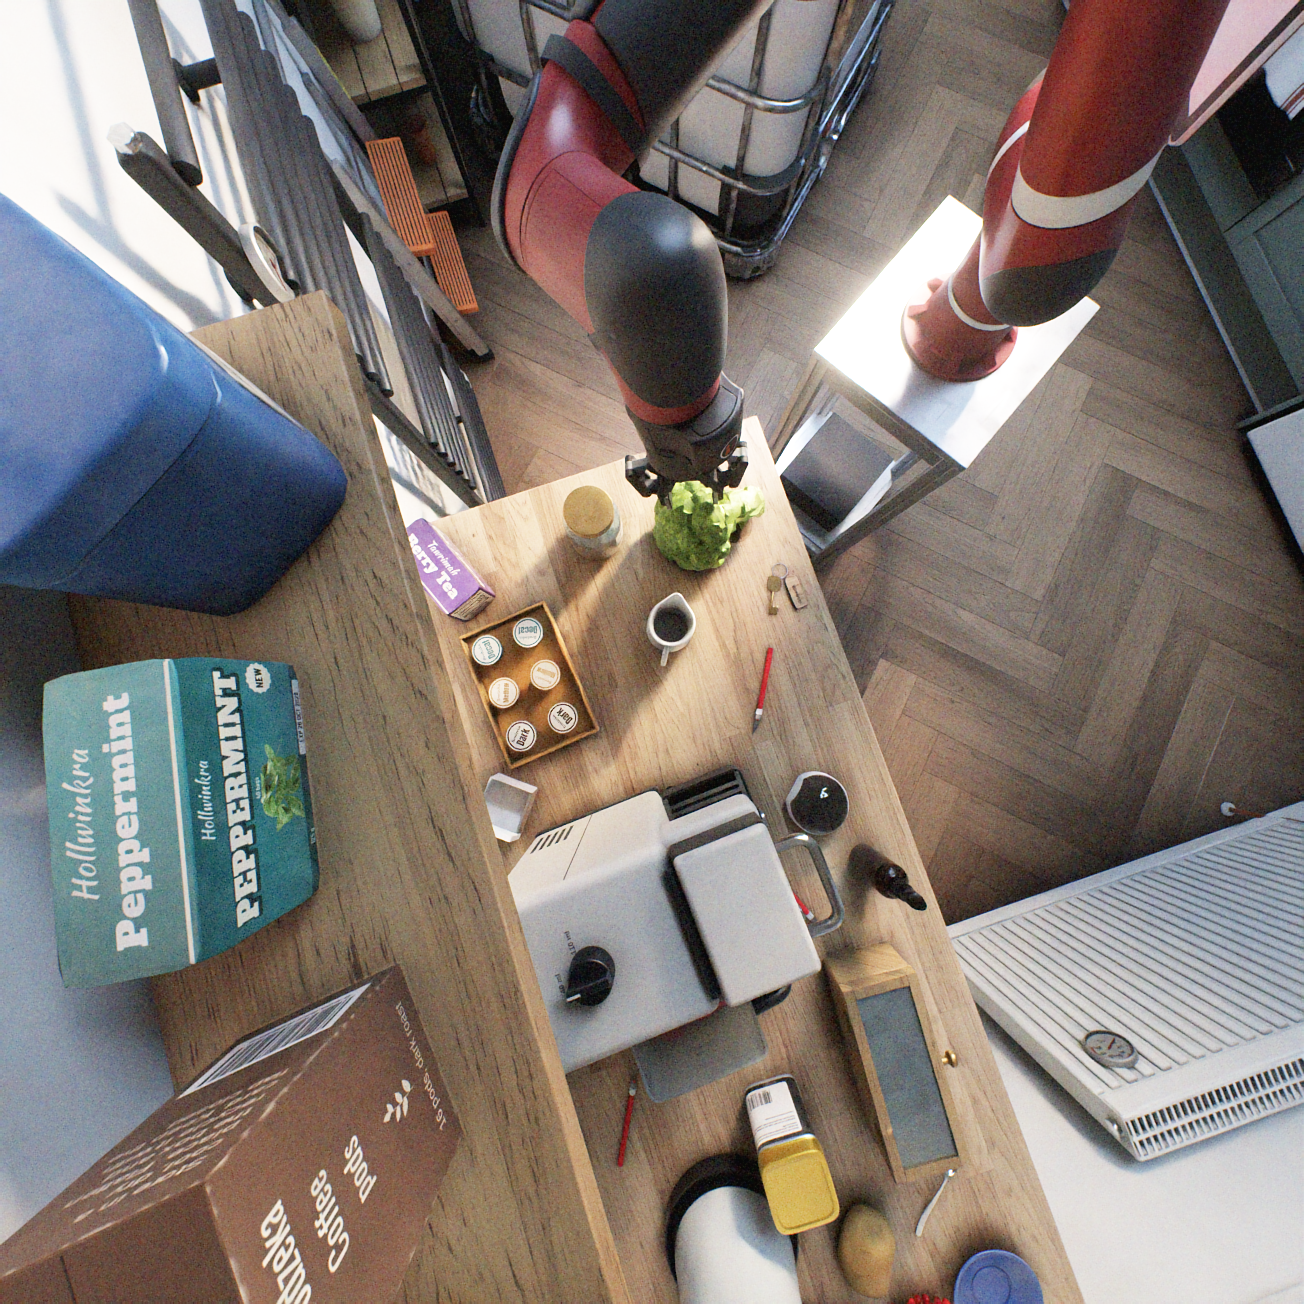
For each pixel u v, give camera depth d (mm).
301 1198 183
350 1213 197
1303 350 1529
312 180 736
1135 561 1673
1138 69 348
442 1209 270
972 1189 675
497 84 1579
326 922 285
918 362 879
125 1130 261
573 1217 269
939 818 1600
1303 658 1637
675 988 440
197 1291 155
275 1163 180
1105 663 1642
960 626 1658
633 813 604
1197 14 324
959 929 1402
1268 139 1436
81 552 204
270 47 988
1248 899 1186
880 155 1826
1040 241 480
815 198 1812
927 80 1853
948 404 876
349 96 1262
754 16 330
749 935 426
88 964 210
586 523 654
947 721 1629
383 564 305
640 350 315
